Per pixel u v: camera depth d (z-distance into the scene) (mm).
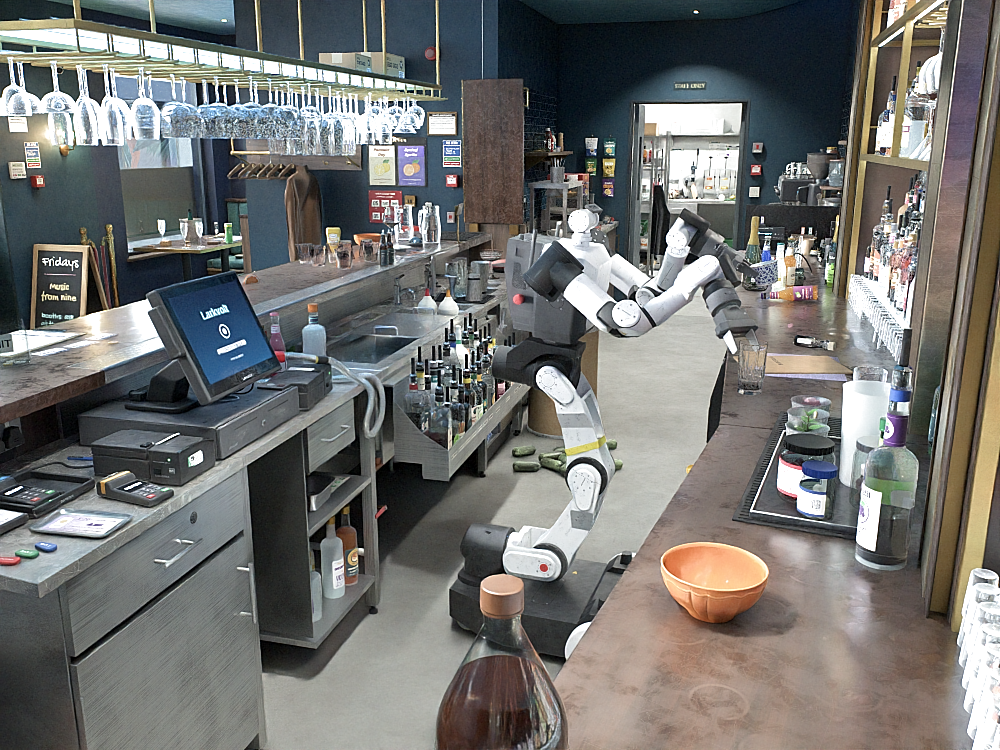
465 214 6844
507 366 2927
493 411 3670
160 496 1965
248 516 2340
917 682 1118
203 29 8896
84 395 2467
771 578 1384
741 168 8453
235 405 2395
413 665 2955
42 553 1732
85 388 2249
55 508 1944
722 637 1219
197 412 2333
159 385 2354
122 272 8148
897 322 2855
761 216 5456
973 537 1195
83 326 2850
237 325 2362
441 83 6715
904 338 1349
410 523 4053
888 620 1263
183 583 2065
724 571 1328
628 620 1262
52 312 7030
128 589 1874
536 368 2901
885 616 1274
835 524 1534
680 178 12834
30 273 7095
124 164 8269
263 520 2721
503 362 2940
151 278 8554
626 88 8422
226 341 2294
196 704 2152
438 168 6881
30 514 1886
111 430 2293
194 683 2137
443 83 6711
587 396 2972
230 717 2309
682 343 7677
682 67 8248
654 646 1197
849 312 3543
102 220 7847
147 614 1943
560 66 8532
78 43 2066
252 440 2360
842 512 1604
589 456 2921
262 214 7370
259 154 6946
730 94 8196
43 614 1726
